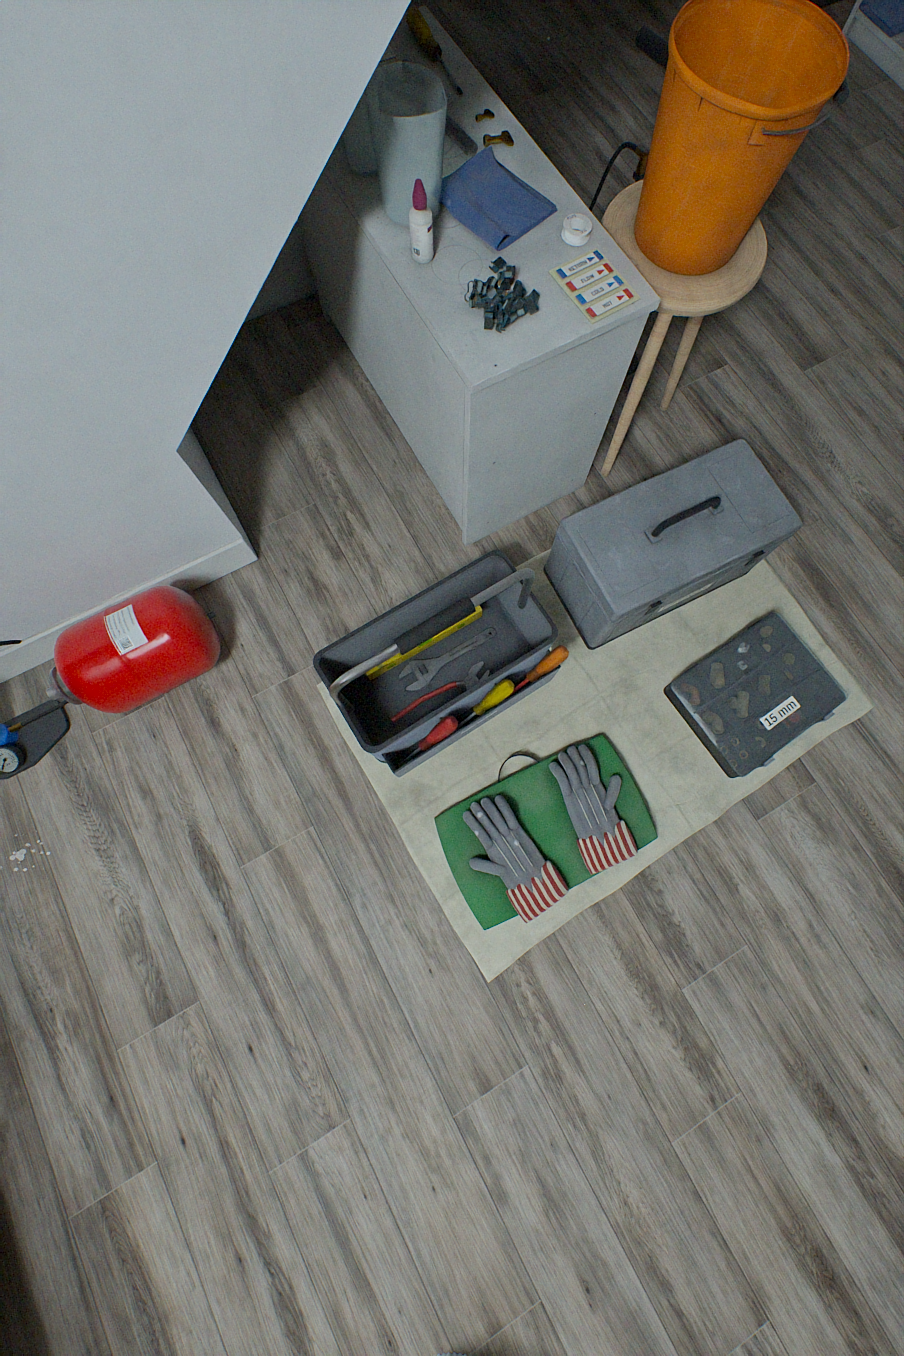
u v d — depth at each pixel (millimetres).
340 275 1121
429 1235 947
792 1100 1014
